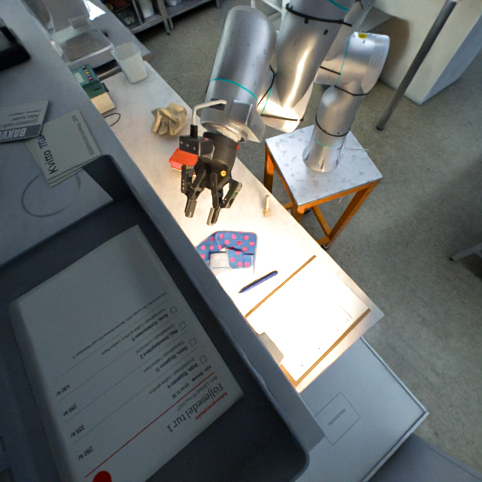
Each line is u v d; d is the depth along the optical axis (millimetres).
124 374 210
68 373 212
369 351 997
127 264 248
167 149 947
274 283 727
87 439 192
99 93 970
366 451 873
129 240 259
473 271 1613
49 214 283
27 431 198
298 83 474
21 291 244
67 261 255
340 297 699
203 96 2379
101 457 187
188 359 213
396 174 1935
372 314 681
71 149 317
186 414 197
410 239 1718
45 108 346
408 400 927
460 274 1609
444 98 2235
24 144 328
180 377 208
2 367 216
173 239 264
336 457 870
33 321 231
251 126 420
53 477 186
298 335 665
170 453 188
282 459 155
